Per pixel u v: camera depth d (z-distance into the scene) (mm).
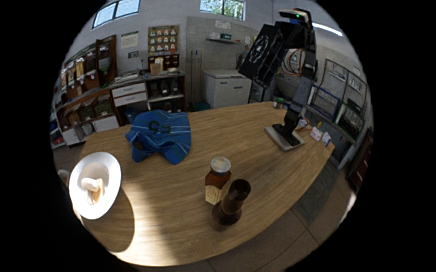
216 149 519
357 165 784
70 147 1212
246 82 2261
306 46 207
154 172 395
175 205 304
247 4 1796
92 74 1220
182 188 357
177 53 2024
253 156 491
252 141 573
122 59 1596
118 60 1563
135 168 394
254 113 821
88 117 1290
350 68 908
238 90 2286
